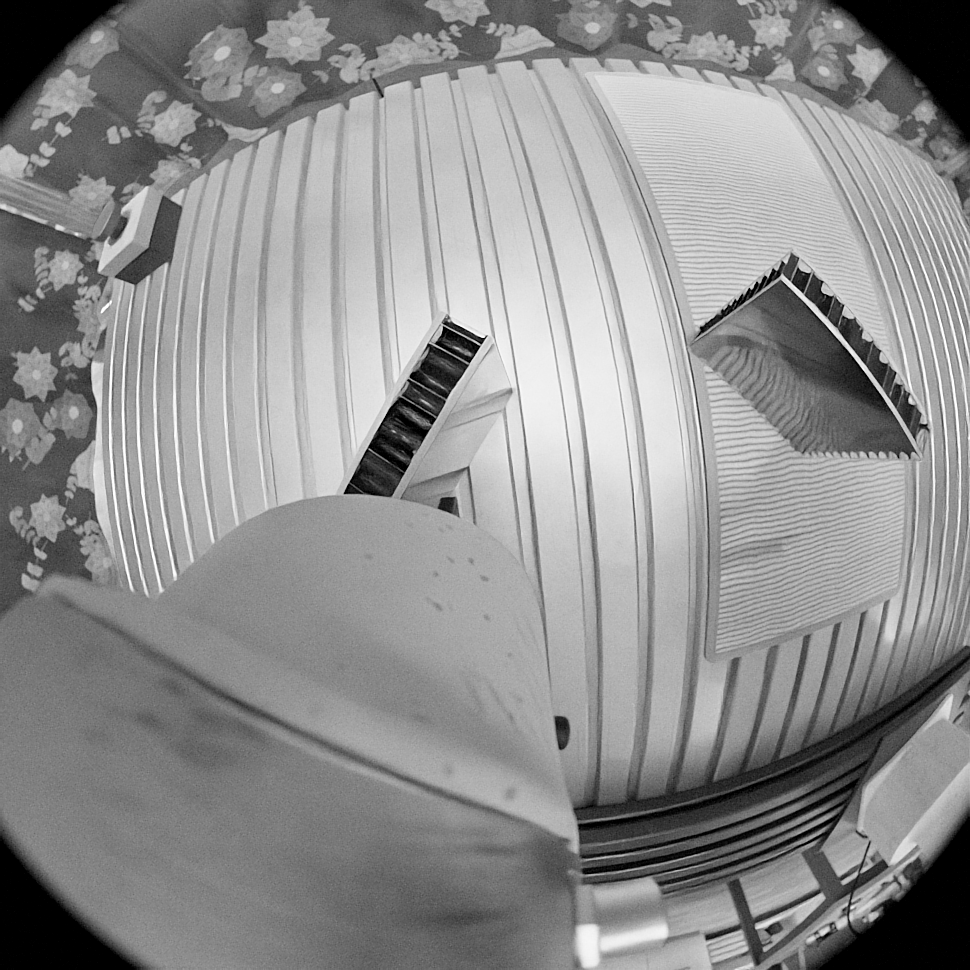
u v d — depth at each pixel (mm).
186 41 78
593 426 195
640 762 207
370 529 54
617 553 197
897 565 159
